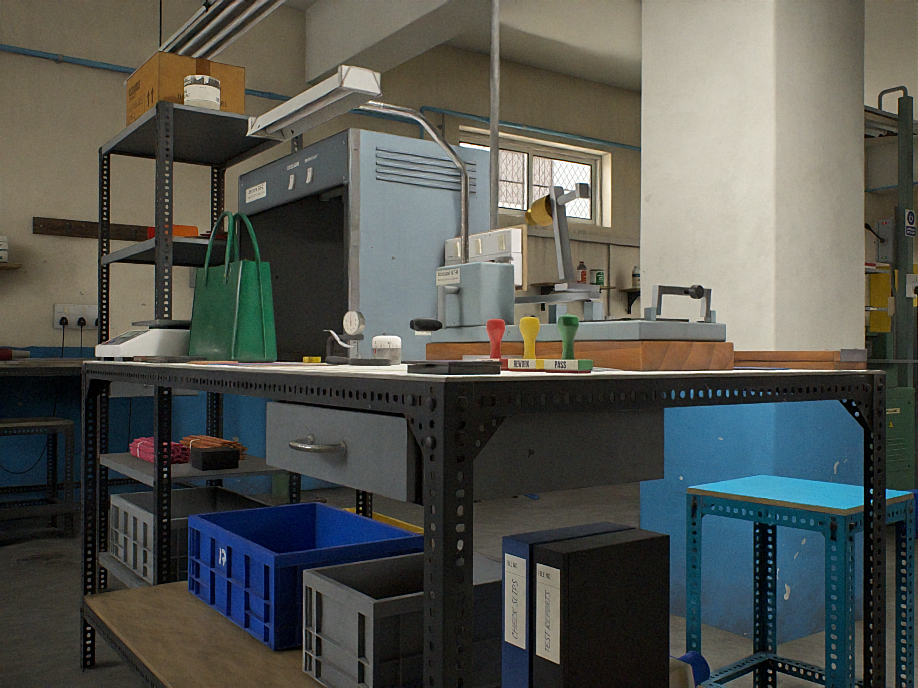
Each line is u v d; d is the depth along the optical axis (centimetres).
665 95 301.1
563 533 159.7
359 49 501.4
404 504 509.0
